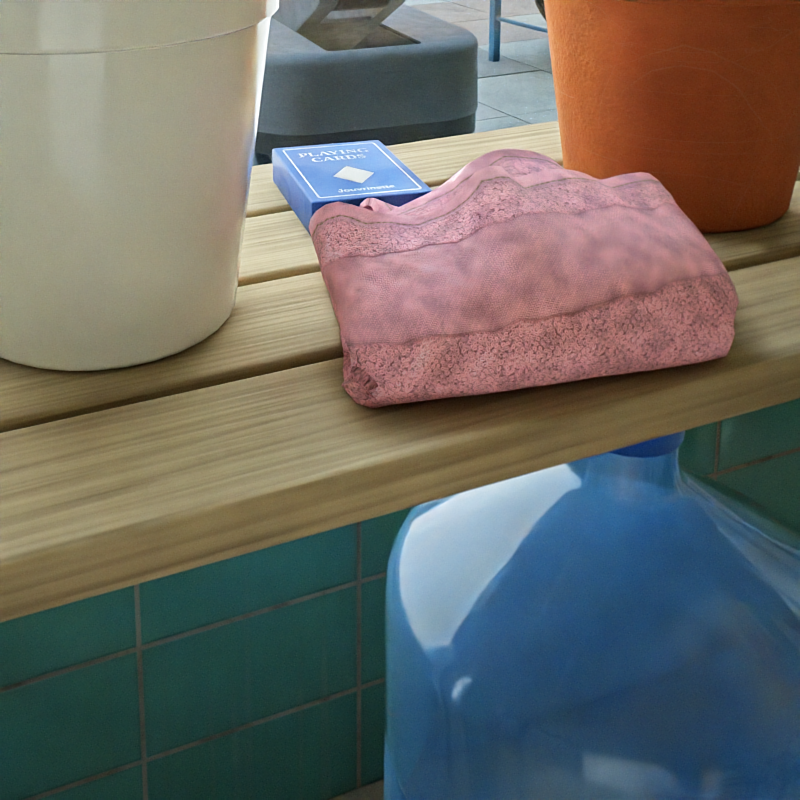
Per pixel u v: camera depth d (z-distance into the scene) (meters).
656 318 0.415
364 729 0.993
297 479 0.367
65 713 0.878
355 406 0.410
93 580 0.342
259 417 0.404
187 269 0.439
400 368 0.396
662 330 0.416
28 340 0.437
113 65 0.397
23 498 0.360
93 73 0.397
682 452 1.078
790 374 0.440
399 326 0.399
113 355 0.436
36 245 0.420
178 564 0.352
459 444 0.386
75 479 0.370
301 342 0.459
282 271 0.531
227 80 0.428
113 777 0.905
